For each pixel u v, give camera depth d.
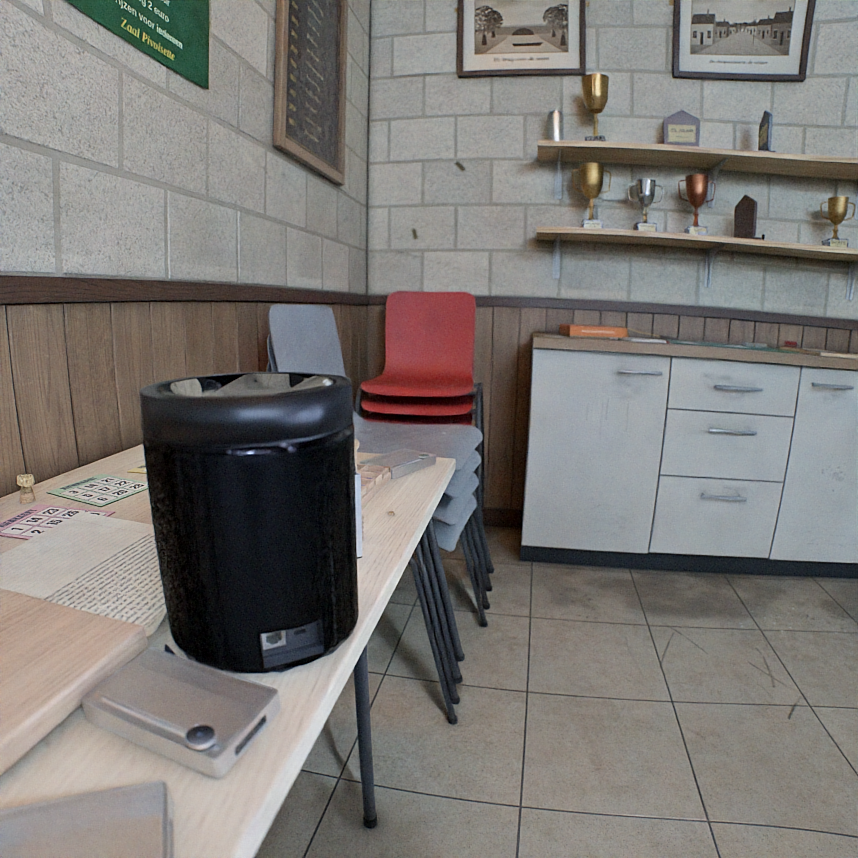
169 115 0.991
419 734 1.252
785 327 2.093
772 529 1.896
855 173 1.808
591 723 1.273
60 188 0.757
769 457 1.840
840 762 1.063
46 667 0.302
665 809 0.991
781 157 1.748
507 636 1.677
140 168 0.936
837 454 1.779
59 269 0.783
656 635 1.648
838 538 1.845
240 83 1.233
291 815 0.996
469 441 1.447
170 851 0.208
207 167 1.156
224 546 0.326
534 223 2.229
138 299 0.961
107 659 0.321
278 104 1.409
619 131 2.061
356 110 2.095
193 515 0.324
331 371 1.547
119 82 0.843
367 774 0.928
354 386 2.340
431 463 0.873
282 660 0.361
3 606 0.365
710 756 1.124
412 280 2.394
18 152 0.672
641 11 1.912
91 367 0.869
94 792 0.227
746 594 1.870
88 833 0.205
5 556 0.501
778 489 1.858
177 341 1.113
